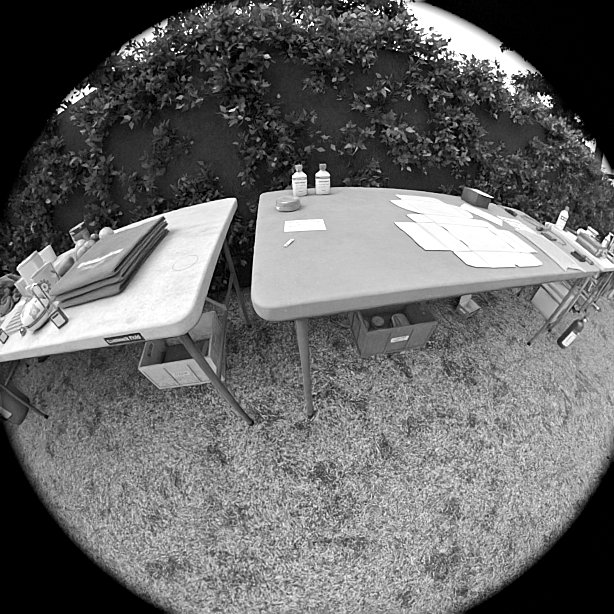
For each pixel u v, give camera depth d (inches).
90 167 23.88
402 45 20.71
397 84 27.49
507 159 36.95
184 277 15.31
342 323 51.18
